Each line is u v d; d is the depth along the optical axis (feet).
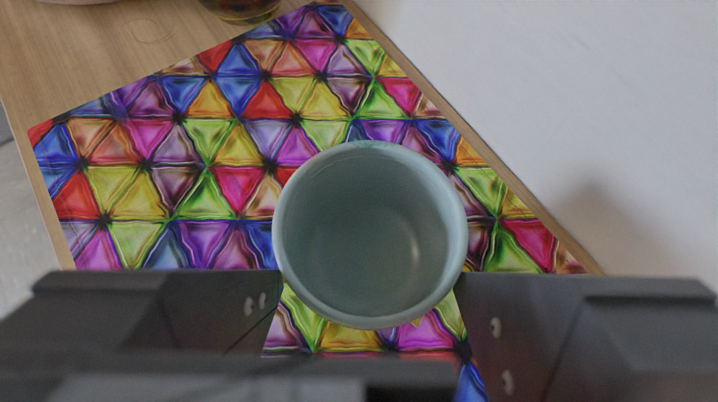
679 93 0.424
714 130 0.414
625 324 0.190
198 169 0.747
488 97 0.715
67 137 0.768
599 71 0.493
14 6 0.921
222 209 0.713
